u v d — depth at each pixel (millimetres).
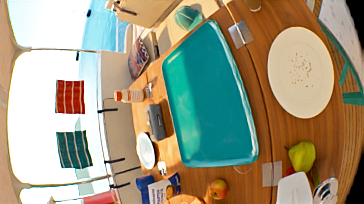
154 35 1157
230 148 325
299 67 170
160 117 551
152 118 531
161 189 418
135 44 1171
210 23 352
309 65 146
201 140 406
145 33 1435
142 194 380
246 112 290
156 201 407
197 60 413
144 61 1090
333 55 239
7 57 388
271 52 219
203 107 400
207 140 388
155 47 1120
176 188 471
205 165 377
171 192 447
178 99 488
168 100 510
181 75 473
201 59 400
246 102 285
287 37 181
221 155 347
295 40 167
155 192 406
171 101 510
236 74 307
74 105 993
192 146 436
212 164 360
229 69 326
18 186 326
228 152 329
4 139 346
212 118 375
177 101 492
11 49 436
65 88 969
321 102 121
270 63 225
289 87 197
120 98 608
